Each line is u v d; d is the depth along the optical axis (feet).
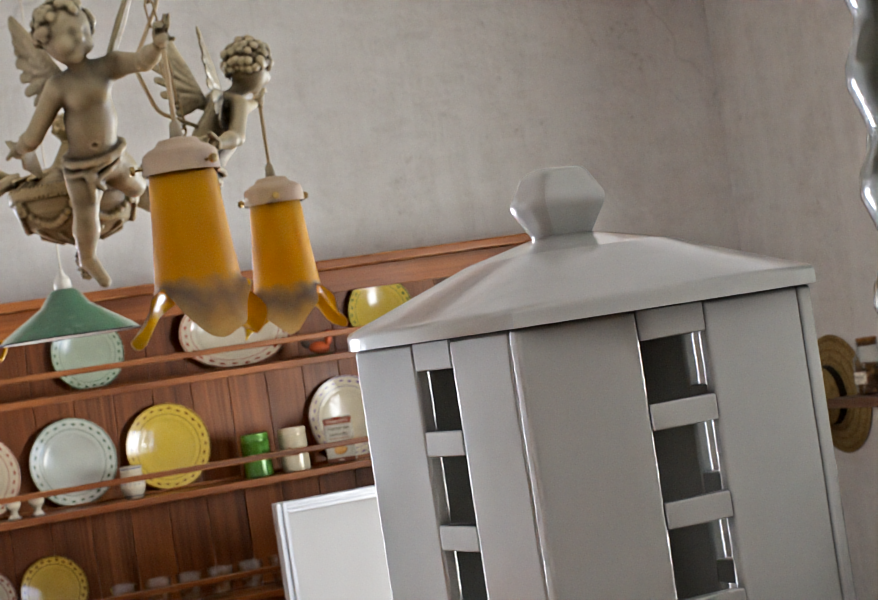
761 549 1.540
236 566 20.755
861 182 1.817
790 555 1.552
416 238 21.749
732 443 1.535
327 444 20.420
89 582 20.196
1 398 19.996
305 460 20.525
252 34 21.224
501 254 1.626
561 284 1.490
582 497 1.471
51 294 15.934
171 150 5.789
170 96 5.887
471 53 22.123
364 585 18.710
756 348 1.552
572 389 1.474
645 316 1.508
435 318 1.522
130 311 19.759
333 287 20.536
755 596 1.534
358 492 18.644
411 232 21.733
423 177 21.824
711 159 23.129
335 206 21.437
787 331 1.567
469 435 1.535
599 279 1.499
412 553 1.641
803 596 1.554
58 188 6.606
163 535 20.499
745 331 1.549
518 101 22.292
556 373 1.469
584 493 1.472
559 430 1.467
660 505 1.501
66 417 20.218
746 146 22.808
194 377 19.964
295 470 20.475
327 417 21.166
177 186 5.792
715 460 22.900
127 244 20.596
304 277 7.588
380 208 21.621
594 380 1.483
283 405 21.047
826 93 21.248
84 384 20.216
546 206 1.599
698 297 1.503
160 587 19.734
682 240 1.602
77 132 6.162
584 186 1.614
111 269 20.519
